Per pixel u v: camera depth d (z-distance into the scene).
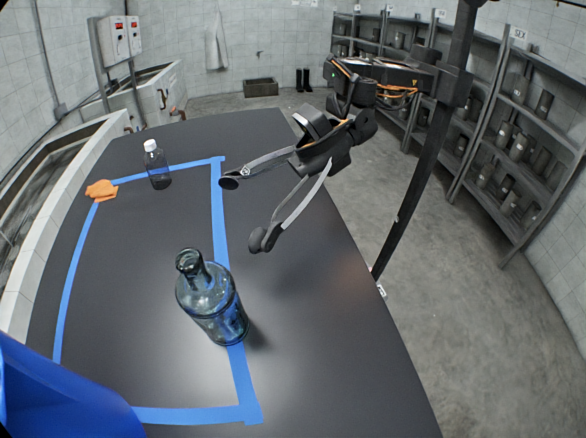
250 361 0.314
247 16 2.583
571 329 0.794
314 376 0.302
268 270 0.433
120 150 0.746
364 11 2.662
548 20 0.569
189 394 0.262
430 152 0.563
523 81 0.853
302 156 0.371
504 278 1.214
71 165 0.698
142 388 0.250
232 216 0.523
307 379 0.299
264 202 0.559
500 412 0.611
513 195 1.176
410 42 2.064
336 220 0.529
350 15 2.597
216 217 0.518
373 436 0.229
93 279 0.370
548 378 0.640
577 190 0.814
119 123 1.067
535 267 1.235
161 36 2.375
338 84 0.364
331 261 0.453
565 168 0.819
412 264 1.313
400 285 1.215
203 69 3.000
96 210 0.513
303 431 0.239
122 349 0.288
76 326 0.289
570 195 0.880
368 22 2.690
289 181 0.618
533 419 0.500
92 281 0.366
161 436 0.200
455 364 0.868
